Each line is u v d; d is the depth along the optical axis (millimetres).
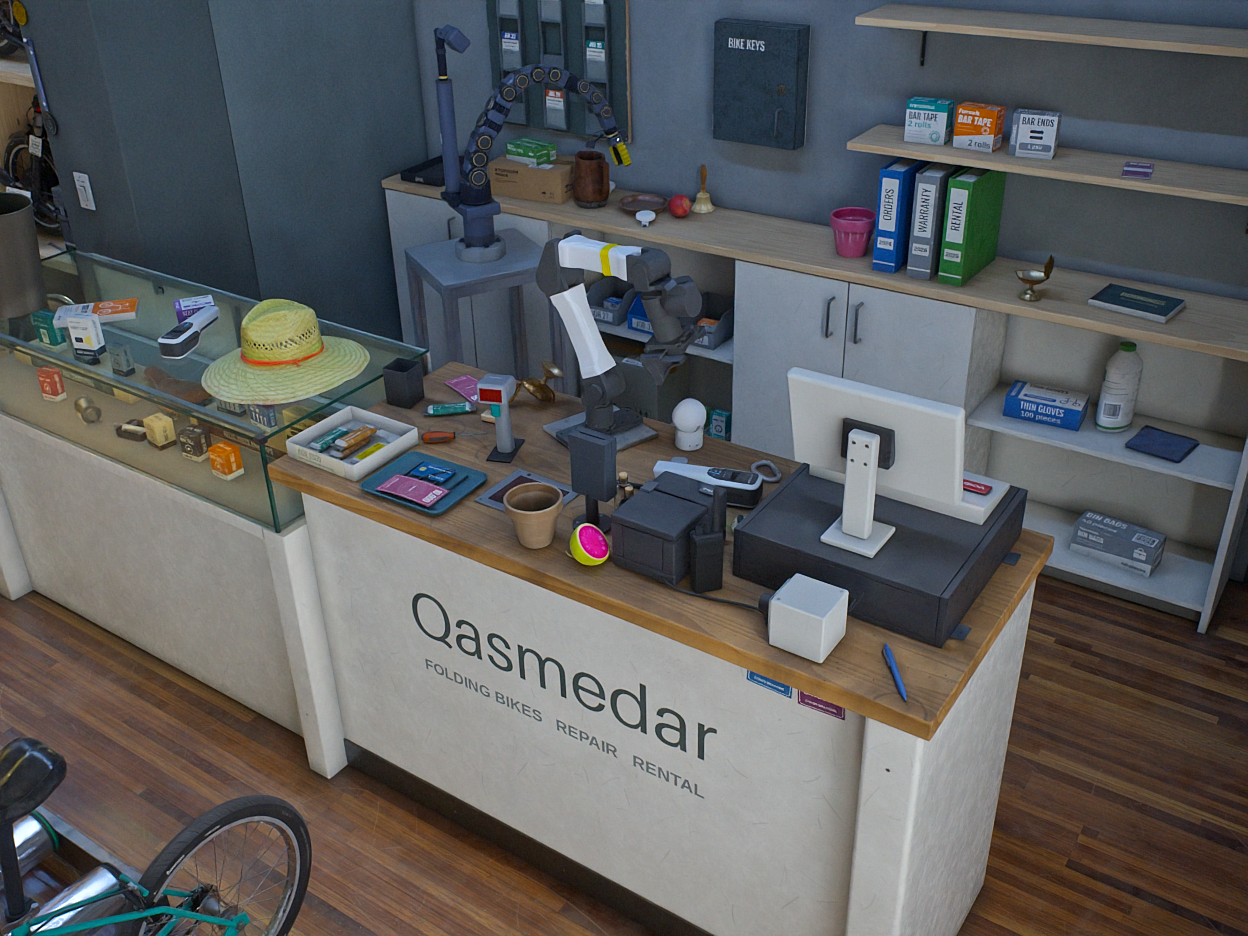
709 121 4150
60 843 2849
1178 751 3125
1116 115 3392
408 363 2909
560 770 2655
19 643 3687
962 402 3650
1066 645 3509
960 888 2553
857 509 2109
